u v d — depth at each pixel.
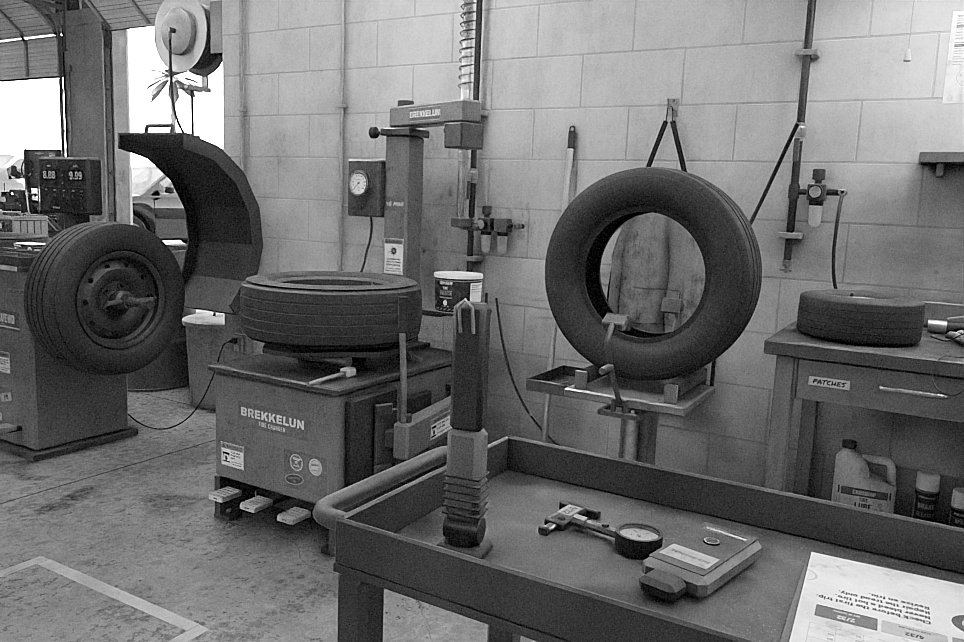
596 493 1.165
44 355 3.605
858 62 2.631
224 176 3.897
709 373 2.991
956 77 2.496
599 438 3.248
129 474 3.476
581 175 3.166
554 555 0.953
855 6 2.618
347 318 2.734
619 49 3.034
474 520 0.921
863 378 2.087
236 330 4.253
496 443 1.210
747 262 2.363
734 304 2.380
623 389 2.614
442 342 3.589
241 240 4.038
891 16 2.569
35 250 3.903
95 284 3.474
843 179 2.690
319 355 2.819
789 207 2.730
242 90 4.019
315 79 3.799
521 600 0.787
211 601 2.429
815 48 2.636
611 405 2.499
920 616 0.832
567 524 1.028
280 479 2.844
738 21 2.807
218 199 4.031
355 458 2.734
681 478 1.109
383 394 2.834
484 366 0.898
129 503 3.157
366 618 0.903
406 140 3.259
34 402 3.595
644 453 2.635
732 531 0.974
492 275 3.421
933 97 2.534
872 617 0.826
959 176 2.521
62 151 12.483
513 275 3.369
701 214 2.396
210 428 4.199
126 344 3.612
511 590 0.791
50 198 4.014
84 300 3.628
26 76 12.824
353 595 0.900
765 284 2.855
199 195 4.085
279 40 3.887
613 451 3.222
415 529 1.012
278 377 2.783
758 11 2.770
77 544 2.778
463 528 0.925
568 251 2.633
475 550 0.921
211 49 4.131
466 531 0.923
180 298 3.819
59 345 3.342
